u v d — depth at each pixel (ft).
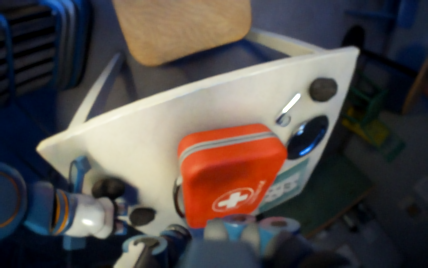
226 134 0.872
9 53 0.903
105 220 0.610
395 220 5.153
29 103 2.388
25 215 0.329
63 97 2.615
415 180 4.155
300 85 0.947
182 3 1.255
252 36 1.938
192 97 0.786
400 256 4.472
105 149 0.809
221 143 0.811
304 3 2.820
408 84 3.250
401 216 4.824
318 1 2.841
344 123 6.356
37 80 1.456
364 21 3.447
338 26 3.372
